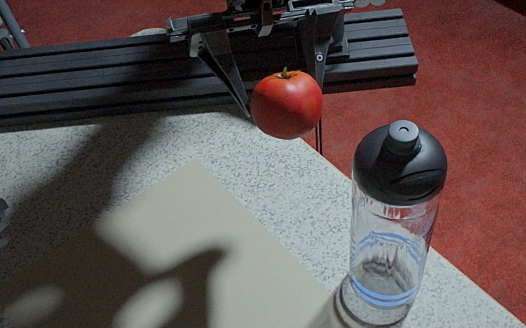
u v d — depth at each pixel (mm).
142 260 664
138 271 656
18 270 671
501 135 1681
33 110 797
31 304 642
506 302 1369
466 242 1477
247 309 615
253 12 517
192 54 542
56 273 664
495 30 1964
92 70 816
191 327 608
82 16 2223
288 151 746
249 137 767
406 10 2072
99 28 2167
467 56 1897
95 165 760
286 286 628
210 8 2182
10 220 717
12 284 660
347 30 821
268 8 512
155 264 659
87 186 740
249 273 642
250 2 524
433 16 2038
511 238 1472
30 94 806
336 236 662
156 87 783
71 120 816
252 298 623
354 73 774
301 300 616
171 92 784
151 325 614
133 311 626
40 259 677
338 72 771
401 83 792
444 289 610
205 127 785
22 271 669
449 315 592
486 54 1895
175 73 797
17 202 734
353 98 1826
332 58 784
